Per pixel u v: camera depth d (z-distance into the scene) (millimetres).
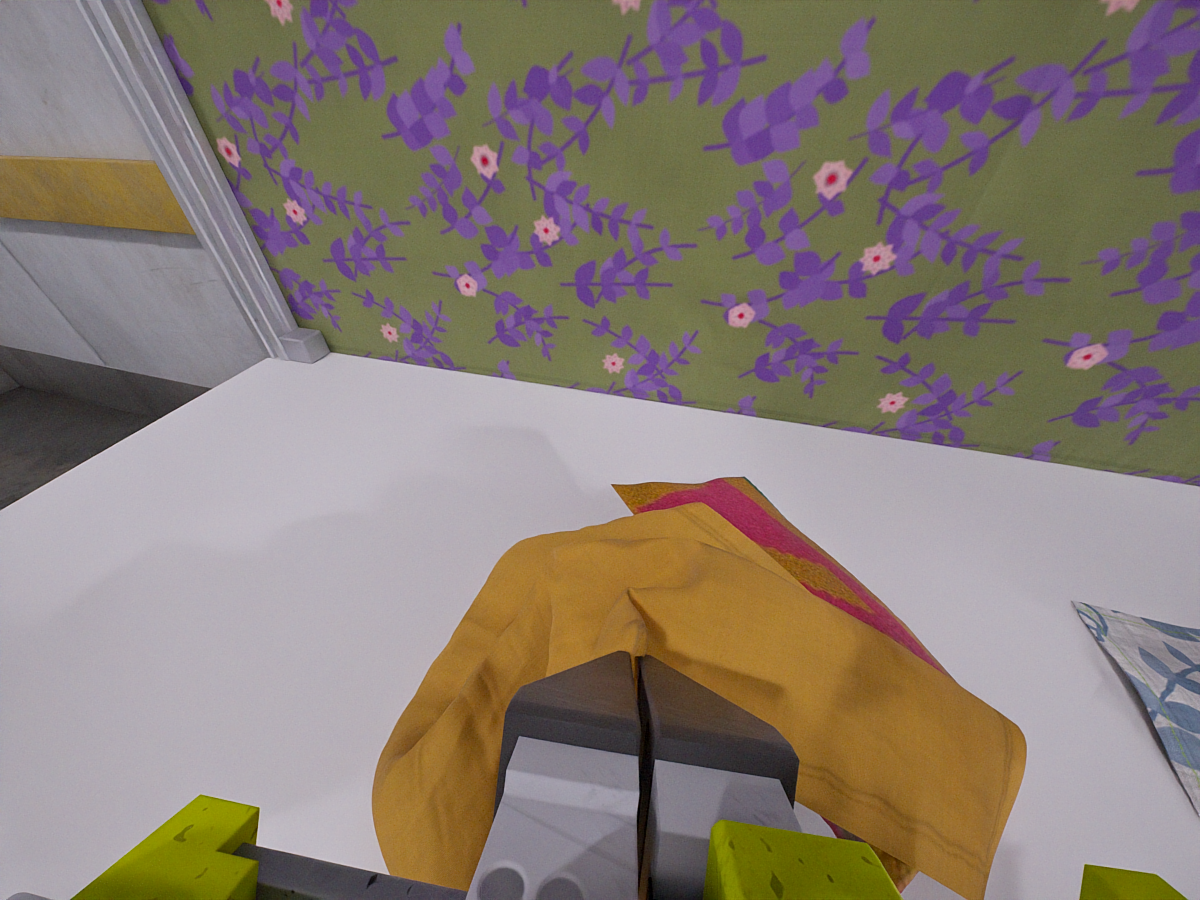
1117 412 284
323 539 254
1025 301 257
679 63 227
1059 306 254
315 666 197
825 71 215
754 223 268
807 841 54
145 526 259
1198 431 279
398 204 318
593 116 252
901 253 258
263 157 320
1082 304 250
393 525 263
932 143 222
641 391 374
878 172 236
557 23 229
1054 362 275
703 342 329
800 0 201
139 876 57
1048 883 143
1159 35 179
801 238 267
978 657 205
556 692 87
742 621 152
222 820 67
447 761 149
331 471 300
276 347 413
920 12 194
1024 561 249
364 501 278
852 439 338
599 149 263
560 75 244
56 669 193
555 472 303
